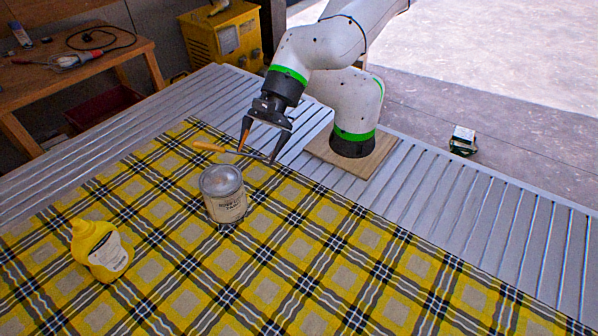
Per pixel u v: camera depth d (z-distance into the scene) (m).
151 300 0.694
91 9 2.003
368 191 0.908
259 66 2.932
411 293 0.702
